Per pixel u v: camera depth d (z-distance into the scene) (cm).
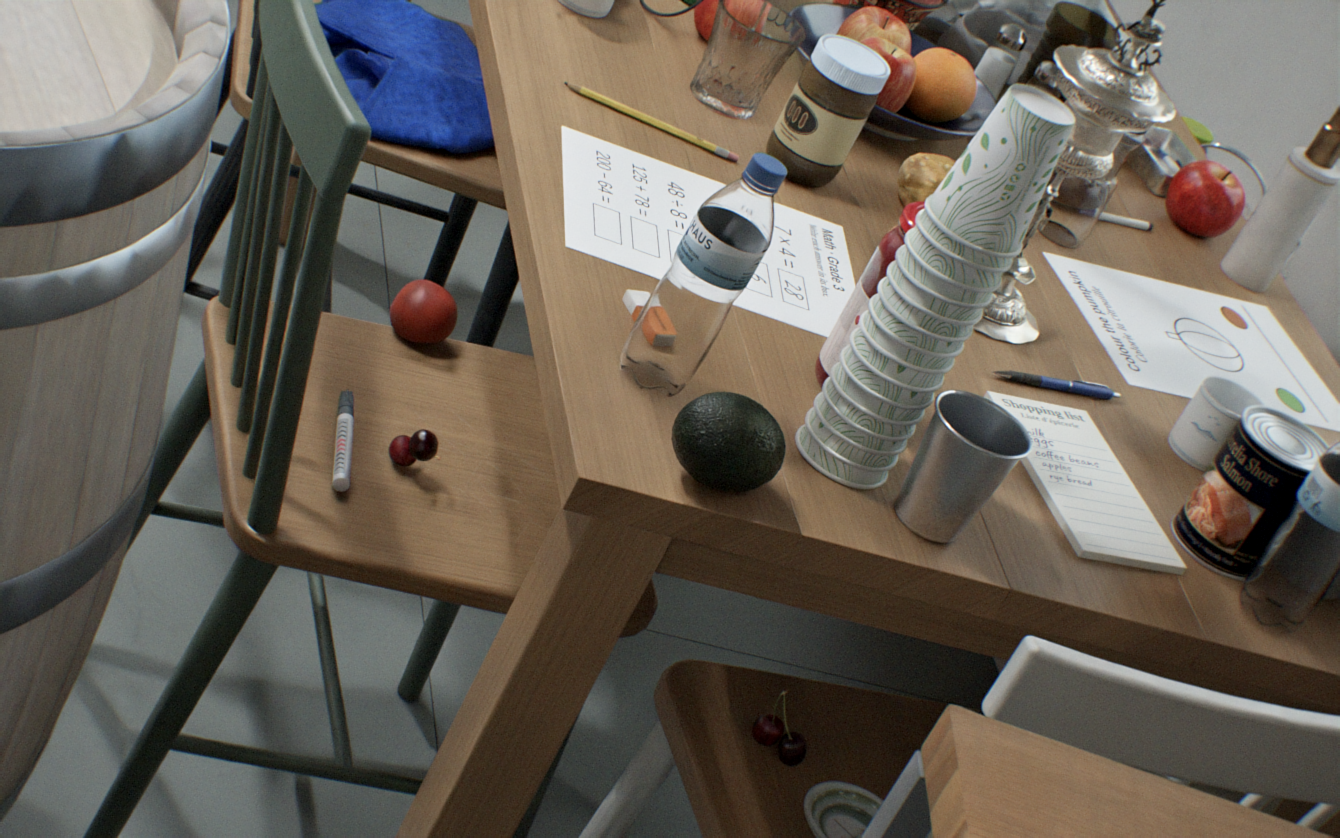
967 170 186.9
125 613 270.7
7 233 153.3
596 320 204.0
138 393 174.6
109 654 264.5
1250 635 206.0
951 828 130.2
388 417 235.9
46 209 154.4
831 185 243.2
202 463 297.4
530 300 206.6
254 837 251.7
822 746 222.1
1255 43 378.9
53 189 154.0
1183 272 261.2
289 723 267.3
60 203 155.0
